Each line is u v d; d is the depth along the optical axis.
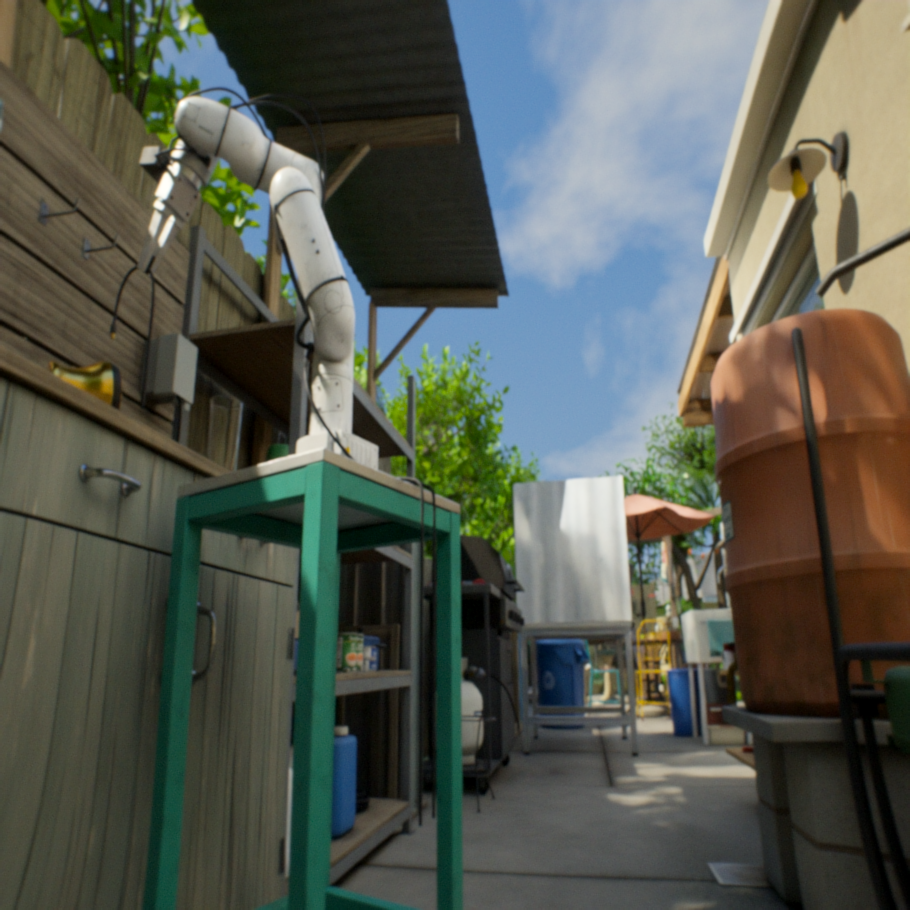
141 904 0.954
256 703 1.328
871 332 1.624
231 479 0.954
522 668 4.756
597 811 2.830
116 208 1.529
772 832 1.755
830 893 1.388
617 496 4.857
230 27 2.209
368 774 2.812
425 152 2.690
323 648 0.807
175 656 0.956
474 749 3.388
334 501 0.858
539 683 6.635
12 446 0.773
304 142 2.586
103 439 0.929
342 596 3.163
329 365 1.116
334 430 1.091
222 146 1.127
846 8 2.158
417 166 2.775
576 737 5.666
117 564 0.946
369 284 3.773
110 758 0.906
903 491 1.525
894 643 1.009
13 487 0.771
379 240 3.316
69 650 0.843
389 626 2.889
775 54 2.559
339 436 1.041
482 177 2.780
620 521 4.812
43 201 1.312
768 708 1.616
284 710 1.450
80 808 0.849
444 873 1.017
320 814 0.768
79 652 0.860
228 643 1.235
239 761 1.250
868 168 2.017
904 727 1.086
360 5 2.074
